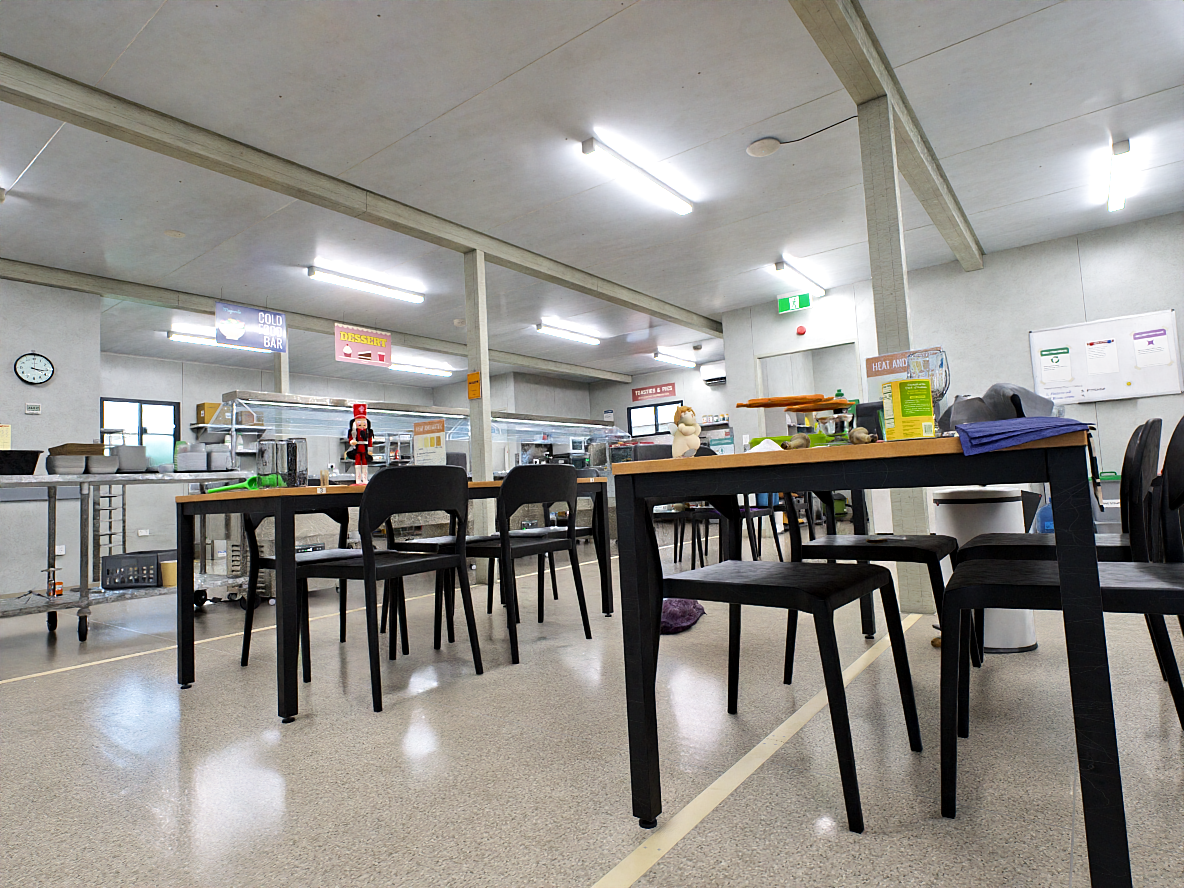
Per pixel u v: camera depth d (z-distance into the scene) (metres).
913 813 1.318
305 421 10.298
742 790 1.453
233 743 1.902
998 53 3.217
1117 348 5.628
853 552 2.111
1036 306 5.996
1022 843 1.194
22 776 1.741
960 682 1.675
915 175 4.199
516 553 2.739
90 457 3.629
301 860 1.263
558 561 6.192
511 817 1.387
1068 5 2.904
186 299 6.160
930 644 2.581
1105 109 3.783
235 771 1.701
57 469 3.507
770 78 3.321
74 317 5.529
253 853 1.297
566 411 12.160
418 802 1.476
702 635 2.929
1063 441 0.918
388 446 9.108
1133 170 4.603
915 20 2.950
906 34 3.042
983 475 0.983
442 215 4.752
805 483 1.142
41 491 5.238
